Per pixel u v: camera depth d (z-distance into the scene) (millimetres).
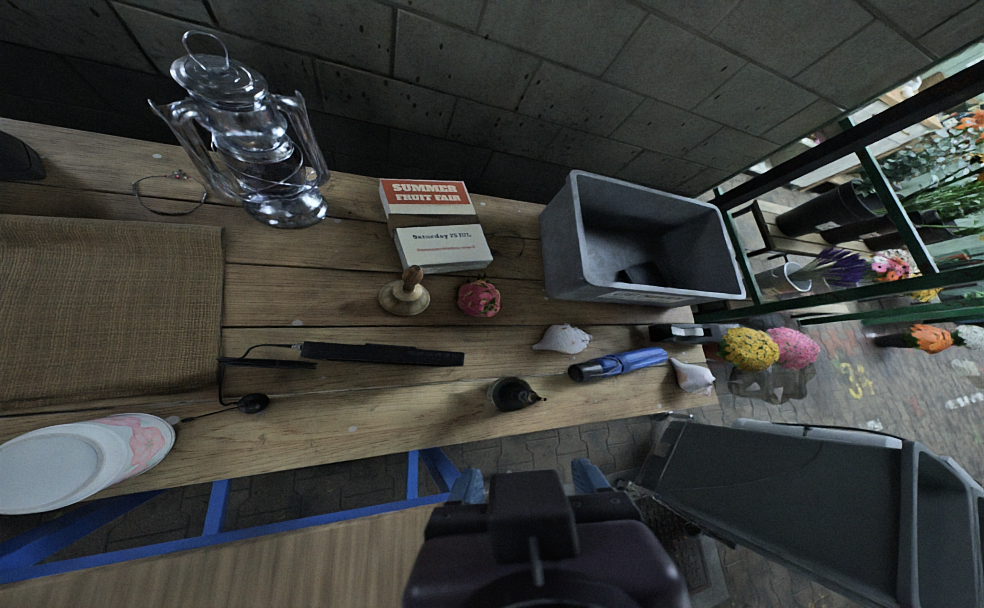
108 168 421
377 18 750
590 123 1122
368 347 358
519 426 516
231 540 347
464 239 530
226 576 324
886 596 669
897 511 741
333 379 440
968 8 806
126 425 301
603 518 130
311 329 449
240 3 704
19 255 359
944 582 745
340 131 1086
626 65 908
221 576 322
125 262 391
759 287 1593
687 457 1249
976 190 1204
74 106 935
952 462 1140
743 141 1267
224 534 361
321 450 409
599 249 708
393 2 721
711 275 673
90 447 265
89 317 364
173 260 409
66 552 790
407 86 933
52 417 333
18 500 243
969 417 2935
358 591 358
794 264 1542
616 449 1458
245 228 459
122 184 421
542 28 794
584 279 479
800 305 1301
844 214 1313
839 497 832
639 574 100
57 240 369
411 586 104
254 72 292
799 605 1560
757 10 782
